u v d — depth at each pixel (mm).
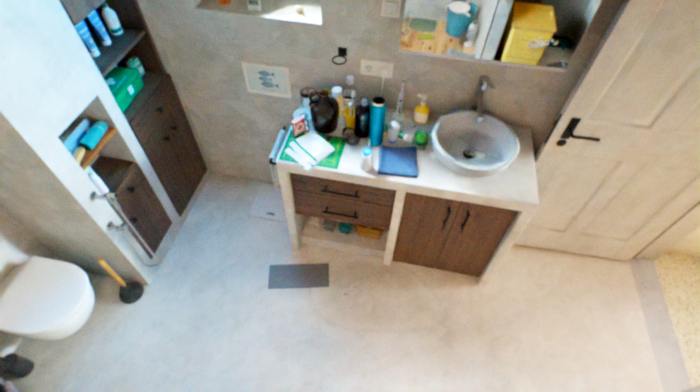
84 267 2496
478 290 2498
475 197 1882
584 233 2495
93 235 2089
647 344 2312
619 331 2354
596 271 2587
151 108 2211
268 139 2648
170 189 2532
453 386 2162
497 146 2002
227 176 3046
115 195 1852
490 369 2216
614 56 1599
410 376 2189
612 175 2079
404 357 2249
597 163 2039
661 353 2283
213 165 2997
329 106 1985
